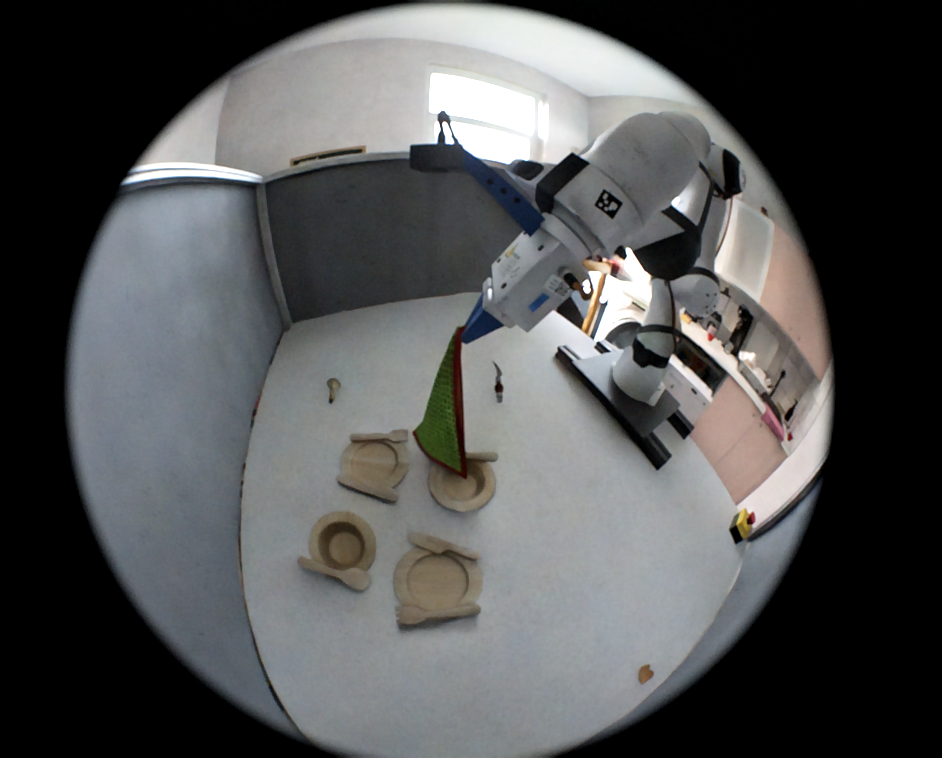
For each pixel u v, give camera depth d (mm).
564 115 1167
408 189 679
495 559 308
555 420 524
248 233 465
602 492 384
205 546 173
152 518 88
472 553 302
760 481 471
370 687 126
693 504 317
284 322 804
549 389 602
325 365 646
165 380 185
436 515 364
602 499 373
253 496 339
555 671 144
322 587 249
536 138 1478
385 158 543
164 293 166
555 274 150
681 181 71
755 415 595
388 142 1183
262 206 481
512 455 456
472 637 211
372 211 692
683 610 140
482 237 904
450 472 415
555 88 866
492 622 229
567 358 663
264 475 378
